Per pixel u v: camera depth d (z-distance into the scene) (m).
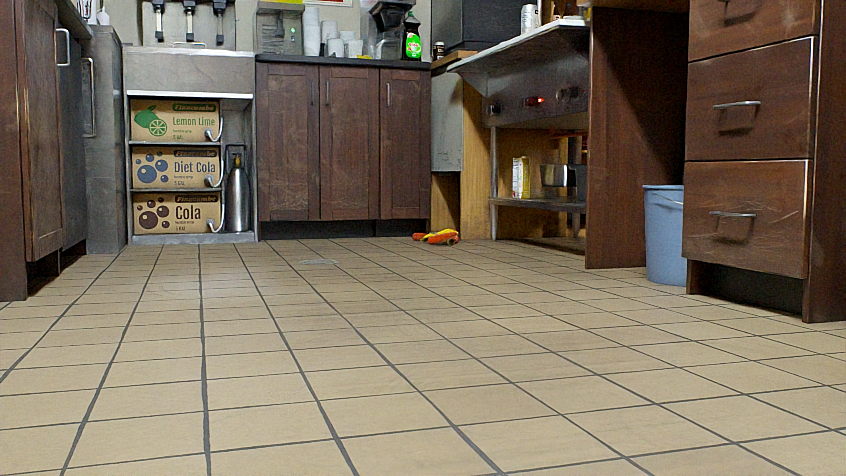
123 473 0.803
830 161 1.590
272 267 2.557
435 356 1.318
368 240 3.590
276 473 0.803
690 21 1.931
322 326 1.574
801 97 1.583
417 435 0.920
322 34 4.018
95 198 2.938
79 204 2.721
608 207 2.519
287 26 3.771
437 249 3.170
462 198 3.606
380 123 3.628
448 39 3.979
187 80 3.313
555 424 0.961
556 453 0.862
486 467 0.820
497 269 2.513
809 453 0.863
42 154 2.030
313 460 0.840
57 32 2.271
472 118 3.588
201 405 1.038
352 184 3.614
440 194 4.088
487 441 0.900
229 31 3.793
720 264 1.871
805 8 1.568
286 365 1.254
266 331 1.523
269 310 1.756
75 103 2.684
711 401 1.060
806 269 1.597
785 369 1.234
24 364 1.258
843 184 1.606
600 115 2.480
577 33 2.521
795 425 0.959
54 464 0.827
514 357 1.311
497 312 1.736
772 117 1.664
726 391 1.108
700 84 1.898
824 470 0.814
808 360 1.293
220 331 1.523
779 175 1.648
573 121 3.166
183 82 3.309
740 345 1.406
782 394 1.094
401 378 1.176
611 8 2.460
